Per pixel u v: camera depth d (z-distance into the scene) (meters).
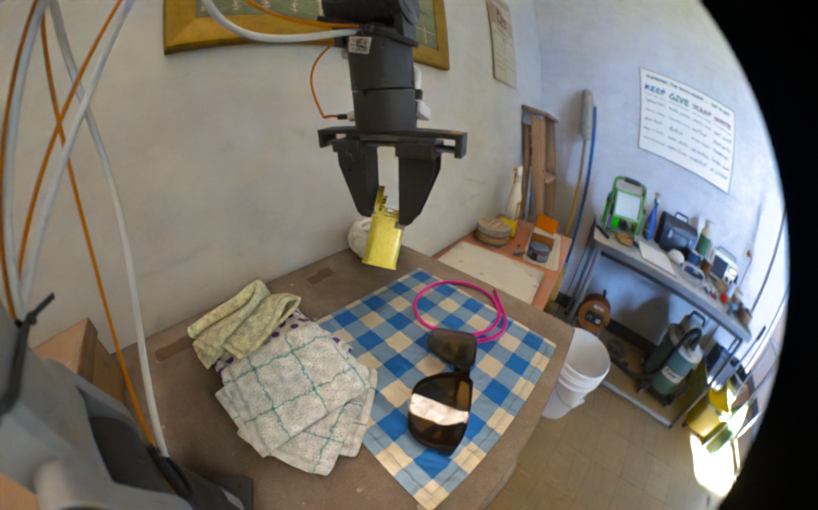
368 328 0.330
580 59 0.705
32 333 0.186
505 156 0.899
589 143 0.933
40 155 0.144
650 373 0.631
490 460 0.163
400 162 0.218
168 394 0.243
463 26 0.477
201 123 0.280
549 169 1.141
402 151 0.204
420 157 0.198
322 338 0.242
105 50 0.069
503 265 0.661
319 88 0.359
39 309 0.060
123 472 0.059
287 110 0.347
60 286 0.216
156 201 0.284
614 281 1.050
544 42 0.822
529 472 0.647
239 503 0.137
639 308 0.900
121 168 0.235
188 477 0.102
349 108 0.408
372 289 0.403
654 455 0.338
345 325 0.338
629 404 0.665
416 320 0.333
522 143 1.000
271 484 0.167
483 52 0.571
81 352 0.171
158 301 0.332
